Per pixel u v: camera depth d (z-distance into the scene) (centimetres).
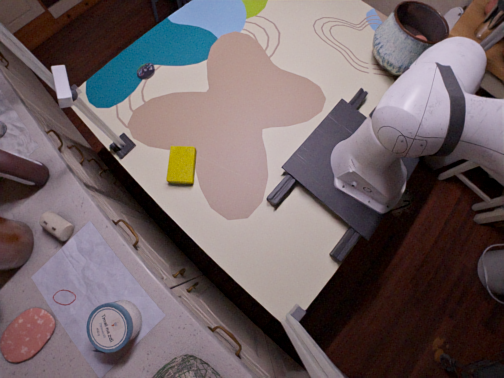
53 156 66.7
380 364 120.0
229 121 77.6
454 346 121.7
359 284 134.2
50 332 51.7
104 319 47.4
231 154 74.2
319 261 64.7
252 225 67.8
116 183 125.1
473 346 121.4
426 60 35.6
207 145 75.1
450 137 31.0
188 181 68.5
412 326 125.8
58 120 117.3
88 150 128.4
